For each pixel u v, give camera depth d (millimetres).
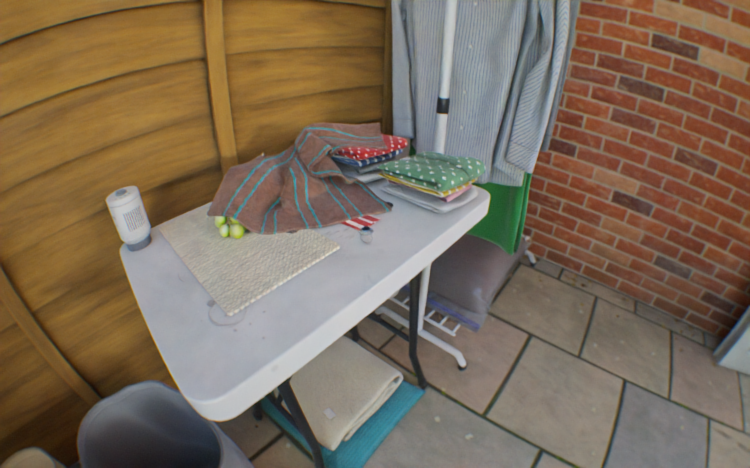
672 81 940
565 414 923
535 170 1539
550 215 1582
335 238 519
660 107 1021
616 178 1281
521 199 869
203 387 272
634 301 1407
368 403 802
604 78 1134
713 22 706
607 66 1101
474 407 973
